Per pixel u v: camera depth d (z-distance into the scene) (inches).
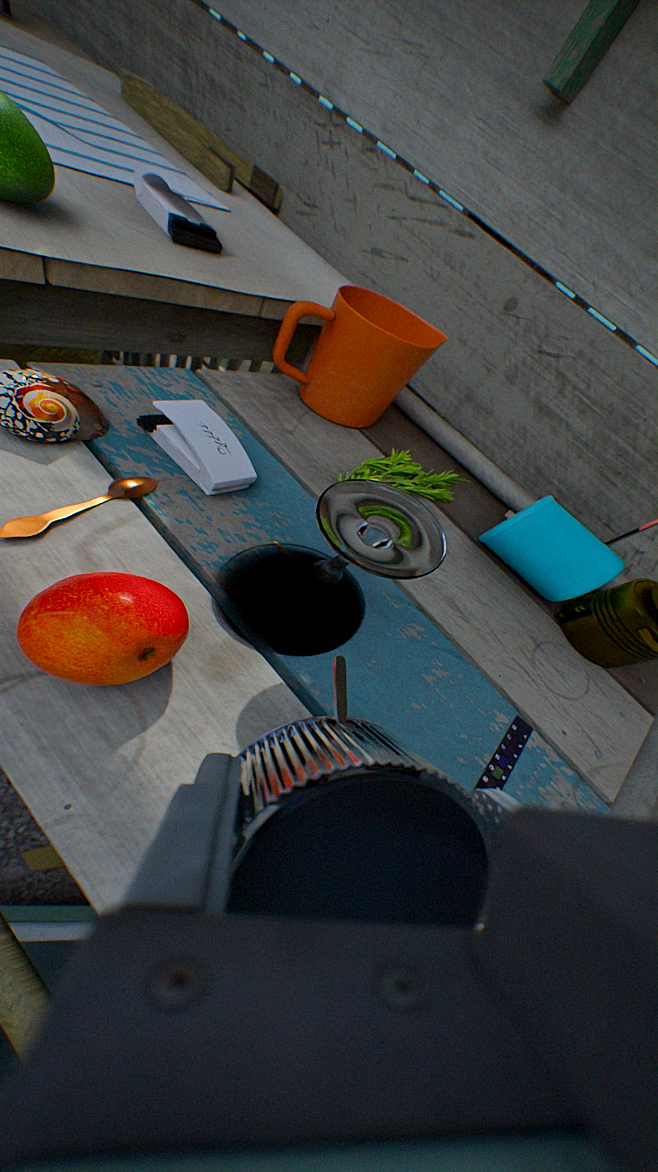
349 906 3.89
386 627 12.72
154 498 11.79
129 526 10.93
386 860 4.04
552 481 20.09
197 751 8.57
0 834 26.18
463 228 17.49
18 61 18.43
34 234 11.54
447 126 16.21
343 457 17.10
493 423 20.64
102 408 12.92
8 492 10.04
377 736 5.35
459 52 14.97
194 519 11.96
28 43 20.73
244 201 21.01
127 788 7.71
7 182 10.65
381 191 18.93
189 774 8.27
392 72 16.54
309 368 17.10
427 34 15.31
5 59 17.89
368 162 18.71
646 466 17.23
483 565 16.94
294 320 14.41
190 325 17.14
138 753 8.11
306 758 4.56
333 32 17.21
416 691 11.81
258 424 15.87
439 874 4.18
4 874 25.22
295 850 3.80
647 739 15.42
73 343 15.44
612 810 12.76
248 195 21.89
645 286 14.67
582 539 14.89
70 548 9.90
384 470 17.88
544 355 17.76
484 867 4.33
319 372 16.57
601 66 12.95
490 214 16.65
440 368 21.10
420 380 22.15
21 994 7.66
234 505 12.93
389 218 19.26
